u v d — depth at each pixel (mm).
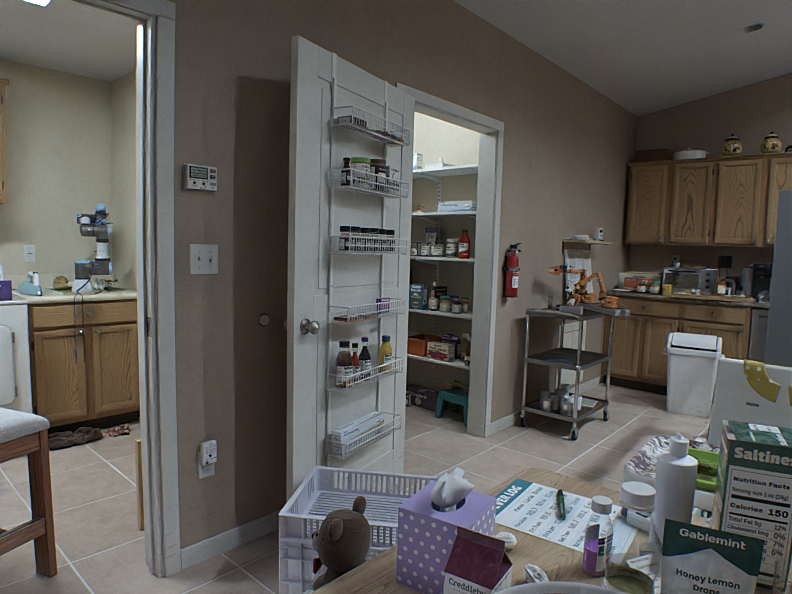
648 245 5346
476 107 3223
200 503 2067
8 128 3408
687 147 5049
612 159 4919
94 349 3362
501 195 3517
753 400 1452
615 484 2904
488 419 3609
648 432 3775
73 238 3772
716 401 1514
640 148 5343
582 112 4351
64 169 3686
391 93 2491
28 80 3464
